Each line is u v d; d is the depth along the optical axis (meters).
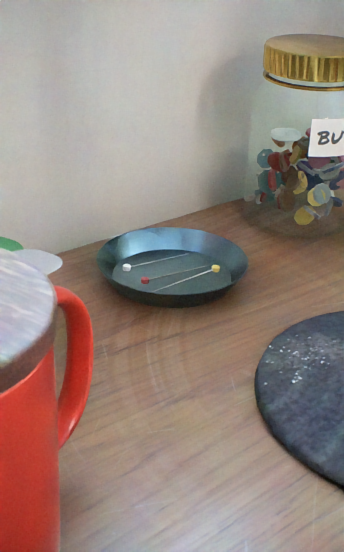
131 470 0.329
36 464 0.233
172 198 0.565
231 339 0.417
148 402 0.369
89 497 0.315
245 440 0.347
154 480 0.324
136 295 0.441
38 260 0.276
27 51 0.455
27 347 0.214
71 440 0.344
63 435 0.311
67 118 0.487
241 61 0.559
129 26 0.492
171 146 0.547
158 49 0.511
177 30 0.515
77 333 0.305
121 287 0.442
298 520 0.307
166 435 0.349
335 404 0.353
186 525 0.303
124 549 0.292
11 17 0.442
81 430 0.350
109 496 0.315
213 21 0.531
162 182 0.554
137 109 0.518
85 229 0.527
